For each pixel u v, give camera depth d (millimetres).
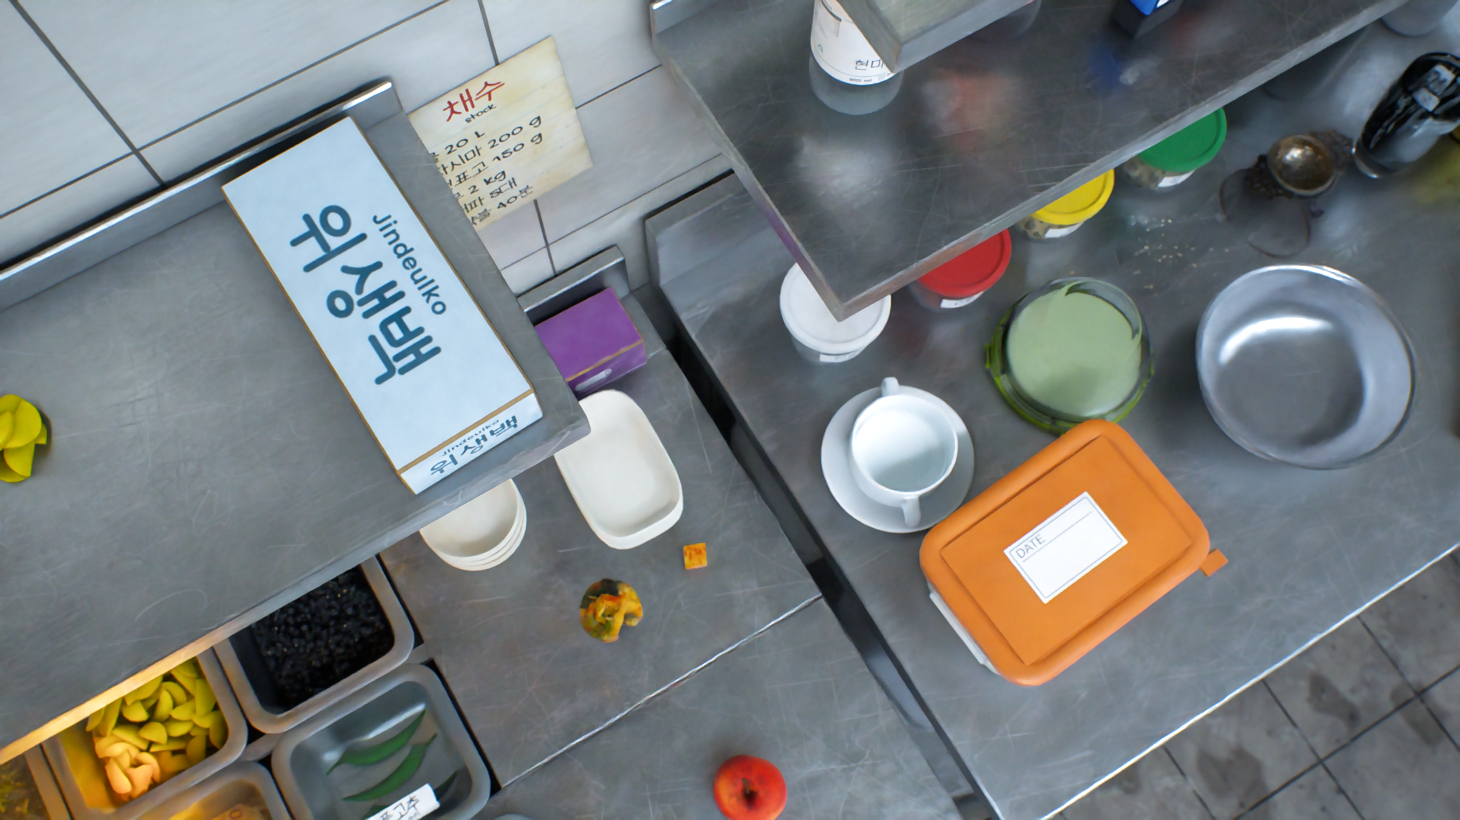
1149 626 1316
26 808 1291
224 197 883
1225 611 1321
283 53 861
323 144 888
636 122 1178
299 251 862
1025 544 1229
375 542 857
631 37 1061
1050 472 1253
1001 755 1274
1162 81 1035
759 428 1382
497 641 1309
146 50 796
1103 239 1455
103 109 817
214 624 833
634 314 1424
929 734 1915
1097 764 1272
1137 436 1381
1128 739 1280
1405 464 1372
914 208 998
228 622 836
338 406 881
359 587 1369
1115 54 1043
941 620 1317
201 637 833
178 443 872
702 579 1330
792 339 1396
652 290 1516
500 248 1239
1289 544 1343
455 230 924
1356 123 1504
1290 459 1295
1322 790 2084
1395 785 2086
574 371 1327
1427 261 1448
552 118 1097
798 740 1278
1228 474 1367
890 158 1012
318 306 849
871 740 1278
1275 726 2116
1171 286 1437
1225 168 1485
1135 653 1307
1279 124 1504
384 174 881
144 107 835
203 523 854
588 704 1289
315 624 1354
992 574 1220
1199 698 1293
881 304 1338
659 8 1019
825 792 1263
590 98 1105
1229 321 1401
